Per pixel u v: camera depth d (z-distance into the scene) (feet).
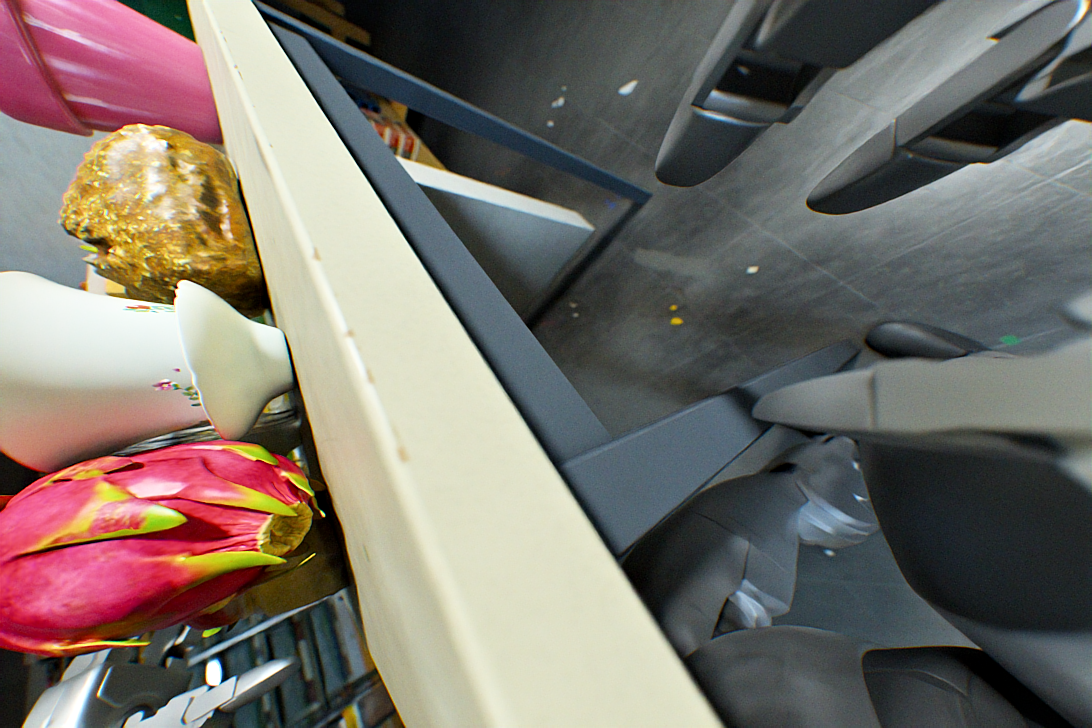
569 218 2.858
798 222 1.919
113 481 0.337
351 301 0.202
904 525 0.336
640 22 2.359
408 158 4.062
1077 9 0.184
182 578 0.314
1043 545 0.238
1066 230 1.305
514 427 0.191
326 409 0.290
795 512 1.038
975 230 1.466
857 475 1.375
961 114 0.234
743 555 0.788
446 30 4.110
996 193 1.407
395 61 5.295
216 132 0.971
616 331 3.057
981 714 0.253
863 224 1.723
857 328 1.819
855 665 0.318
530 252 2.942
